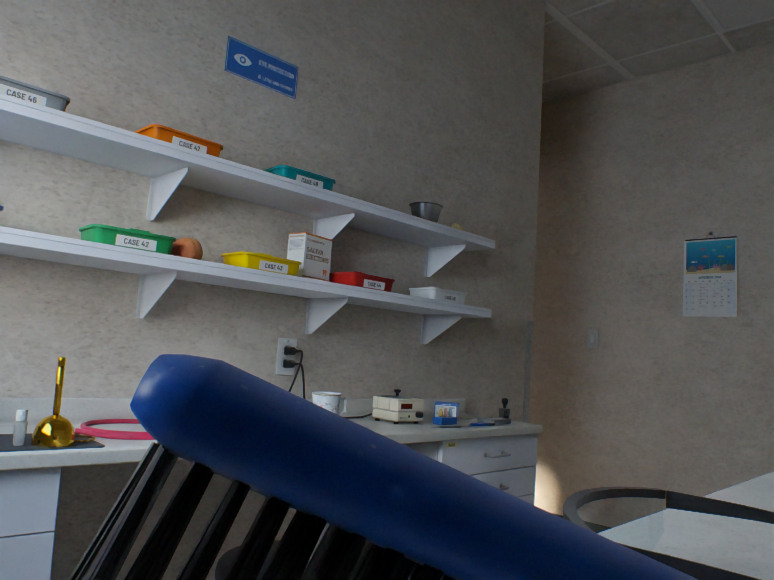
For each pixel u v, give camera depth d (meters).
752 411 3.167
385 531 0.112
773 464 3.069
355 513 0.111
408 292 2.350
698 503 0.378
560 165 4.150
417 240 2.297
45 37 1.470
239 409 0.110
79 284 1.517
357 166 2.181
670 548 0.419
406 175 2.358
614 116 3.914
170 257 1.445
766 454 3.097
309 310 2.013
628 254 3.744
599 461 3.713
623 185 3.818
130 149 1.414
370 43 2.240
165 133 1.487
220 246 1.796
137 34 1.632
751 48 3.365
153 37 1.664
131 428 1.479
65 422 1.169
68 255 1.326
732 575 0.239
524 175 2.933
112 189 1.579
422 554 0.113
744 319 3.248
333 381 2.082
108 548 0.106
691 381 3.400
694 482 3.322
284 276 1.672
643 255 3.678
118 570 0.131
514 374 2.834
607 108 3.955
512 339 2.829
